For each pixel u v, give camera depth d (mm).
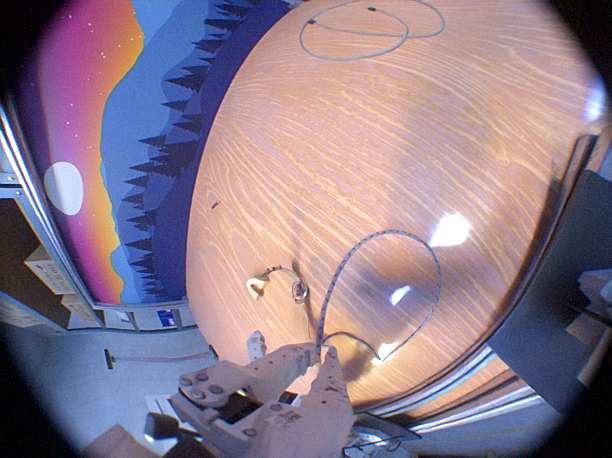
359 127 167
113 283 345
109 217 288
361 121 165
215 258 392
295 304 229
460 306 103
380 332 154
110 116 136
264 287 271
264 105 268
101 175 205
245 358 352
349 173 177
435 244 126
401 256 146
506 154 63
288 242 233
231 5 123
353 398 162
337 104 181
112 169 242
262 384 58
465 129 96
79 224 145
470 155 98
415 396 82
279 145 242
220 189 364
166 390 561
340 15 147
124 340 677
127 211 349
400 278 146
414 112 128
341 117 179
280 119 241
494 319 65
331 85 184
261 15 219
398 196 147
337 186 187
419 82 115
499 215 80
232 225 328
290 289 234
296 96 221
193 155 443
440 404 60
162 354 1024
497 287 74
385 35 114
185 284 666
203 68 289
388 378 137
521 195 54
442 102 105
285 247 237
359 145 169
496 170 78
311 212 209
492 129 70
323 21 175
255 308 292
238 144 317
